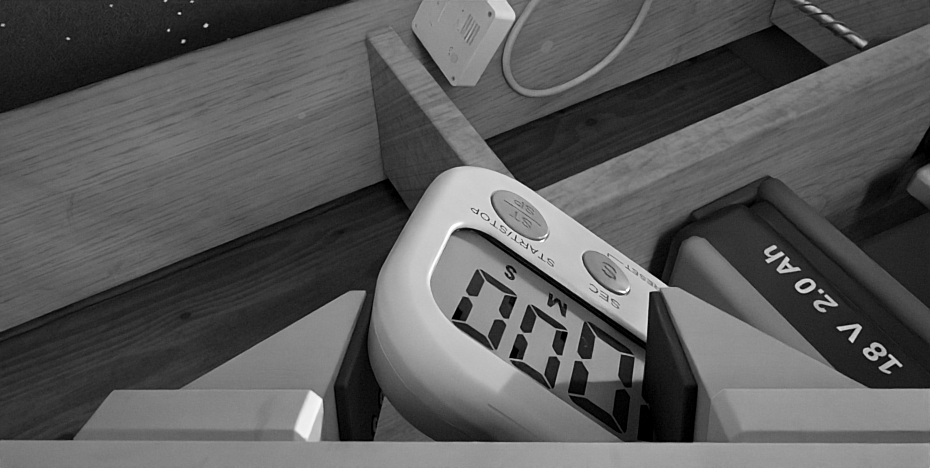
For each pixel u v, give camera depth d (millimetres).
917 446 85
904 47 353
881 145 389
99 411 106
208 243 457
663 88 611
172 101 380
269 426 101
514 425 119
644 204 317
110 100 364
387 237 525
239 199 445
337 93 426
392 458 87
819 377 113
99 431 102
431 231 142
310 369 121
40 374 467
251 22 366
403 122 404
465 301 137
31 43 325
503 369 125
